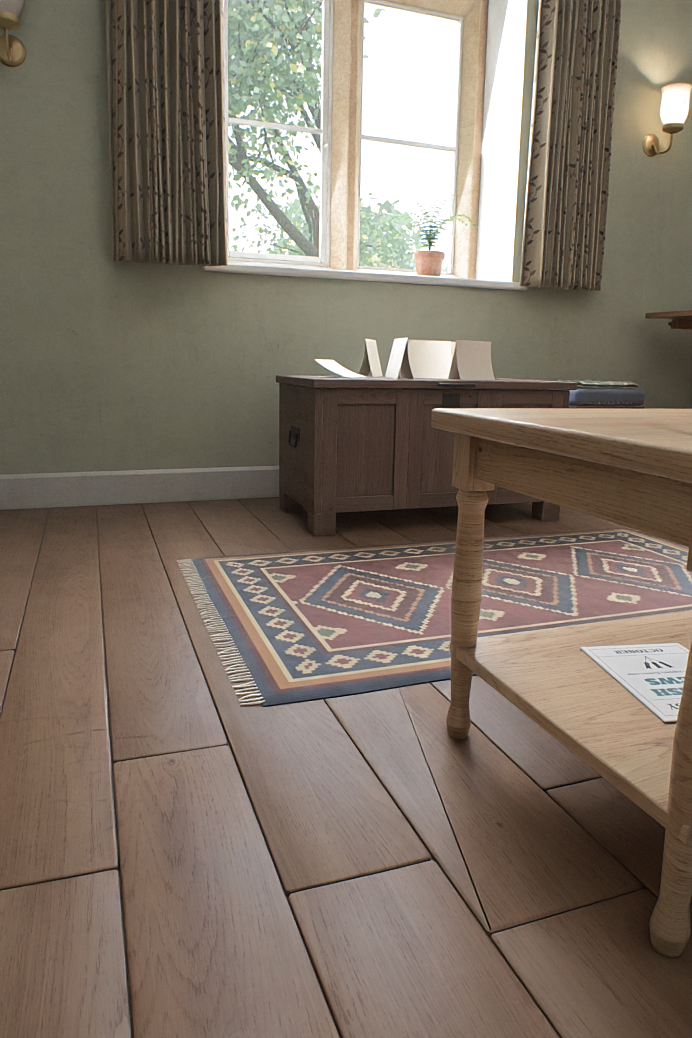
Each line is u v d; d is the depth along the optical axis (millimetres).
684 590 1673
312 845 779
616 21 2707
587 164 2781
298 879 726
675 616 1111
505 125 2880
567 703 818
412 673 1201
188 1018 564
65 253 2344
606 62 2735
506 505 2689
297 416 2249
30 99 2214
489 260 3061
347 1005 580
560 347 3056
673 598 1615
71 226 2333
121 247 2308
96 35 2236
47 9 2175
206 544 2038
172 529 2207
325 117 2901
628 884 724
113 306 2430
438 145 3087
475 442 907
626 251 3067
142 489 2579
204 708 1082
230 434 2659
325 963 622
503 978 609
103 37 2244
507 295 2920
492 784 900
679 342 3265
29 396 2400
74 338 2410
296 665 1223
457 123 3090
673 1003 583
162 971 609
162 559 1878
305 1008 577
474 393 2233
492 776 917
